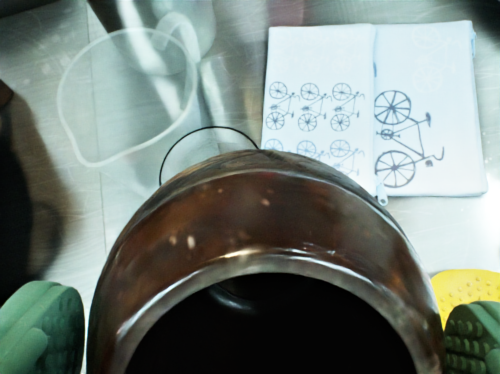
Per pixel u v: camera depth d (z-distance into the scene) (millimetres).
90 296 627
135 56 488
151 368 119
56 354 103
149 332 120
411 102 455
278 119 457
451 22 477
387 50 477
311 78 471
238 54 512
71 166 703
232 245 87
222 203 98
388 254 95
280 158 126
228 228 91
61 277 642
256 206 95
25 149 725
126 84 518
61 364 106
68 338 108
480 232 410
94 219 667
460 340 109
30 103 755
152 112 501
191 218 97
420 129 443
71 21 805
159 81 514
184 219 98
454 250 408
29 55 791
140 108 505
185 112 496
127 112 505
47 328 96
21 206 690
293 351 165
